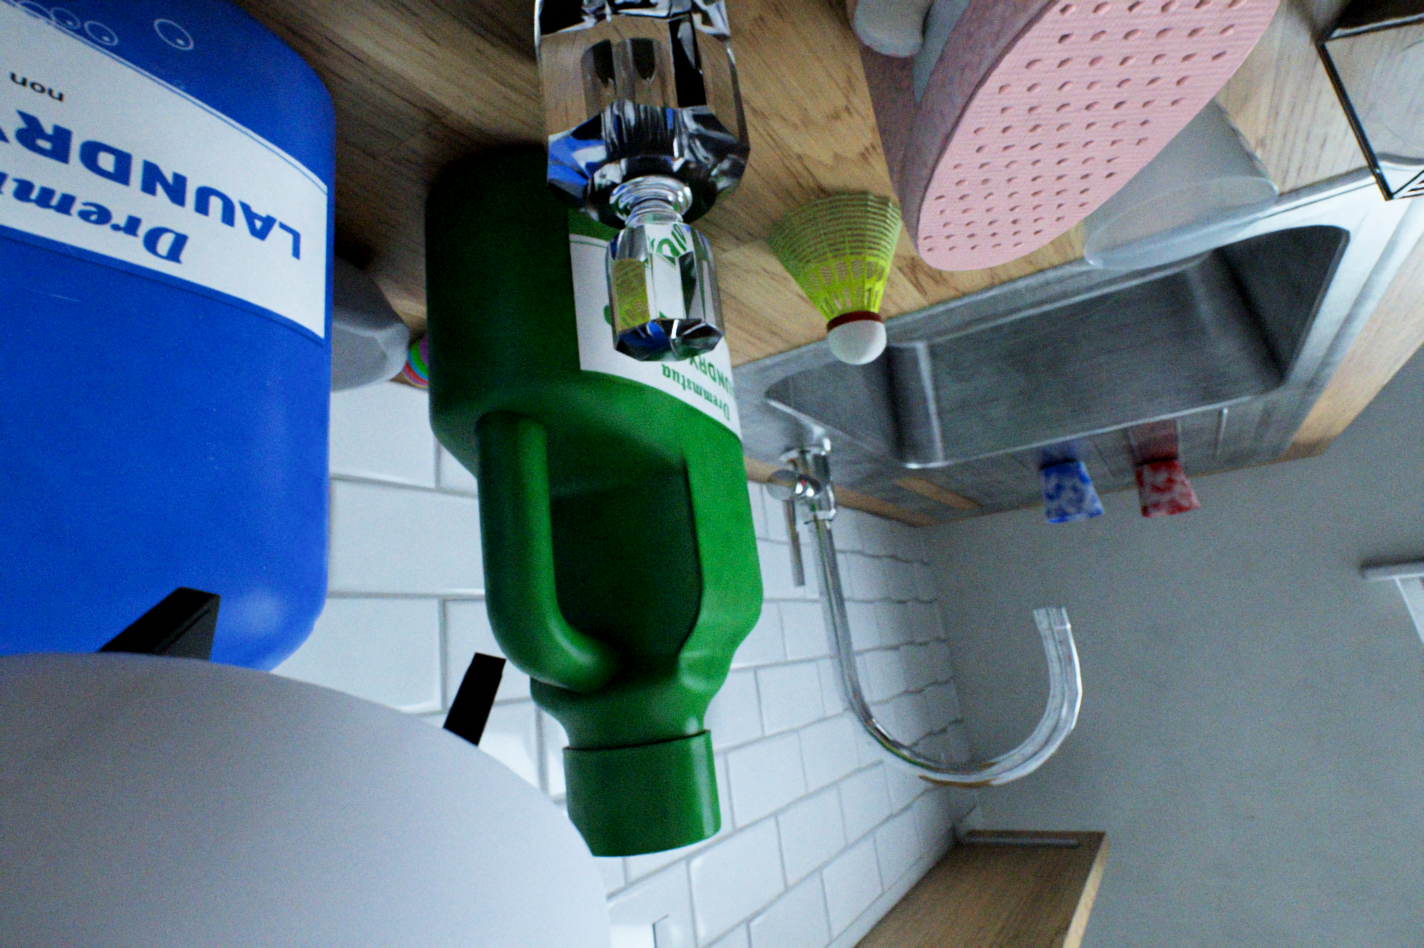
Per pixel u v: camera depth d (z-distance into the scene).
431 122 0.270
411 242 0.341
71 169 0.166
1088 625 1.264
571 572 0.297
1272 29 0.271
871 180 0.333
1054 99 0.161
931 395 0.930
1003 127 0.169
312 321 0.211
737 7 0.236
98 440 0.156
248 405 0.185
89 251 0.164
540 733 0.514
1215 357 0.785
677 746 0.275
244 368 0.186
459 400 0.263
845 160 0.317
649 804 0.265
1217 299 0.781
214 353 0.180
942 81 0.167
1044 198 0.199
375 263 0.354
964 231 0.211
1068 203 0.203
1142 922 1.153
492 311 0.266
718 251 0.378
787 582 0.890
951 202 0.196
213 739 0.053
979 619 1.355
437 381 0.272
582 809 0.271
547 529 0.257
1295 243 0.525
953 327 0.905
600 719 0.273
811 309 0.456
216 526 0.171
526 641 0.243
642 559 0.287
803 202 0.344
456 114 0.267
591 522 0.299
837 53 0.259
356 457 0.449
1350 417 0.910
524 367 0.256
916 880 0.990
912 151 0.191
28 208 0.158
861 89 0.277
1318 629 1.111
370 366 0.372
